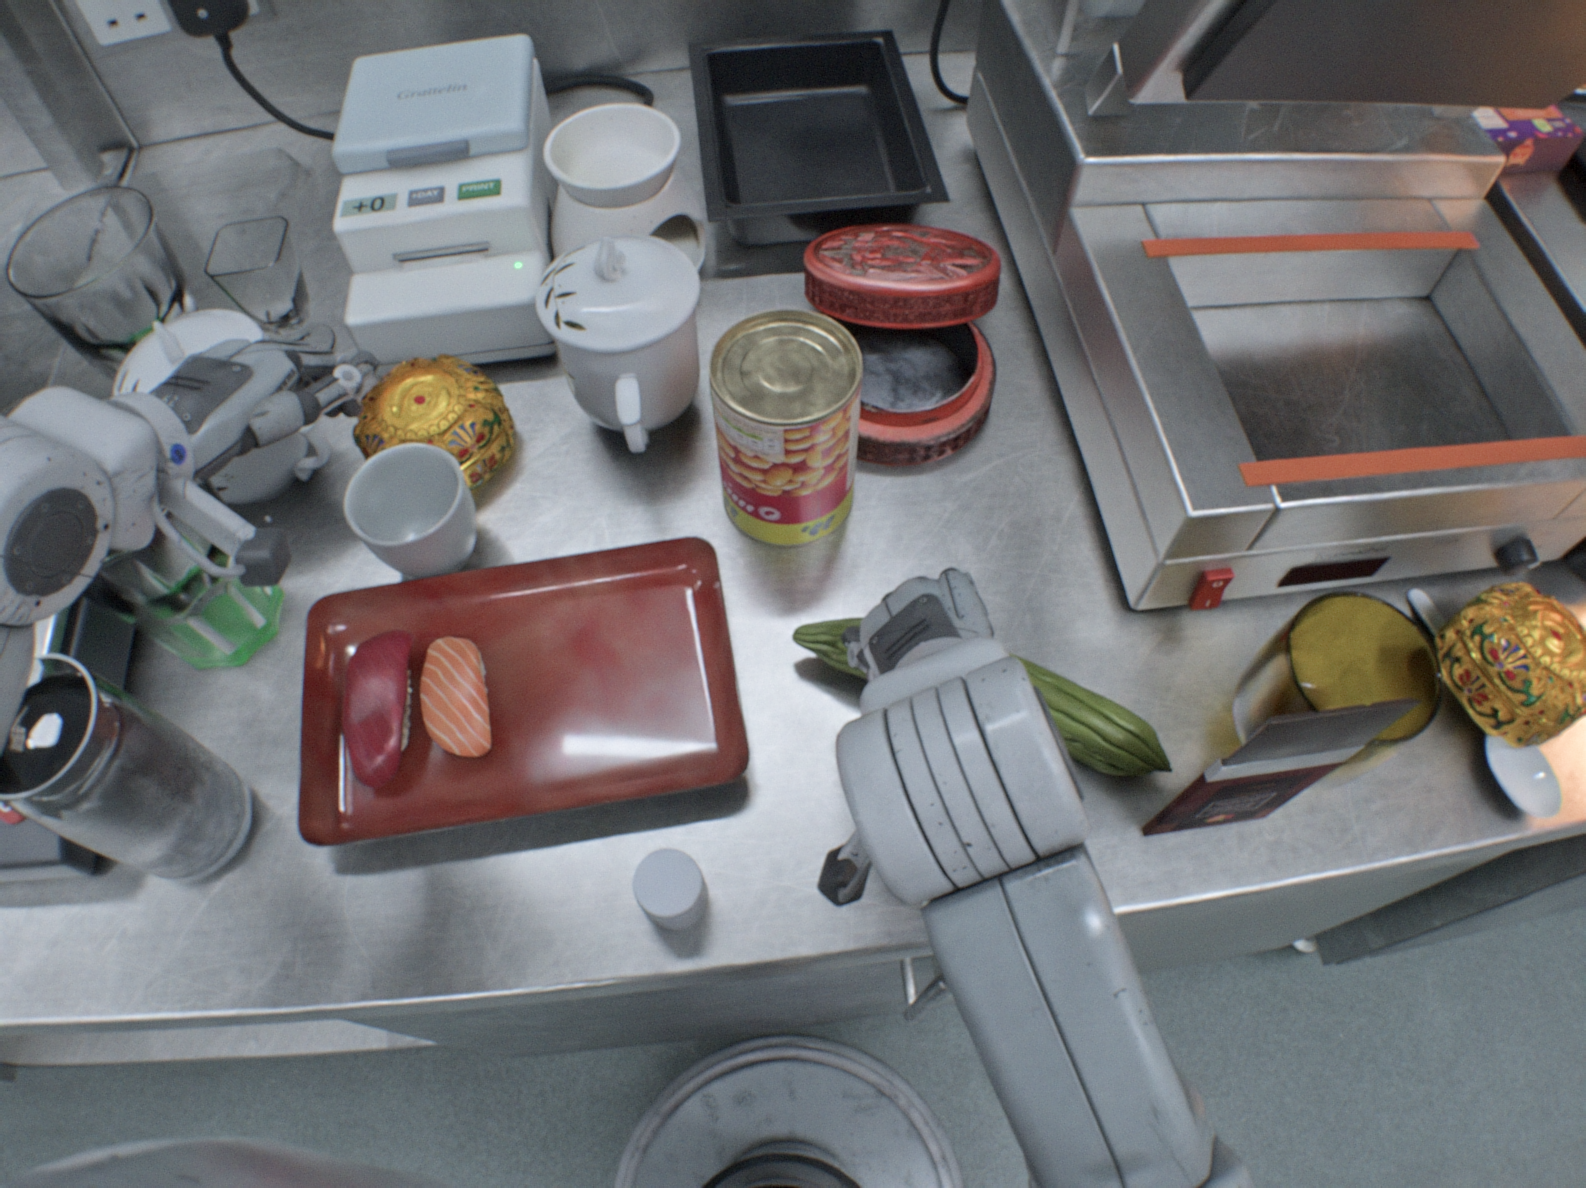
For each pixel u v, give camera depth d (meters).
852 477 0.536
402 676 0.489
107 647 0.496
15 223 0.703
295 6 0.664
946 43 0.771
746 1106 1.041
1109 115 0.529
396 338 0.581
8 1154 1.117
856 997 0.892
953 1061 1.200
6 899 0.457
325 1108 1.166
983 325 0.632
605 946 0.453
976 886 0.279
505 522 0.562
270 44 0.687
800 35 0.717
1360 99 0.448
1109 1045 0.266
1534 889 0.770
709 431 0.592
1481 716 0.476
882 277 0.562
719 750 0.495
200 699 0.511
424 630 0.528
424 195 0.561
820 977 0.731
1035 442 0.588
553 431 0.592
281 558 0.319
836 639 0.491
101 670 0.488
